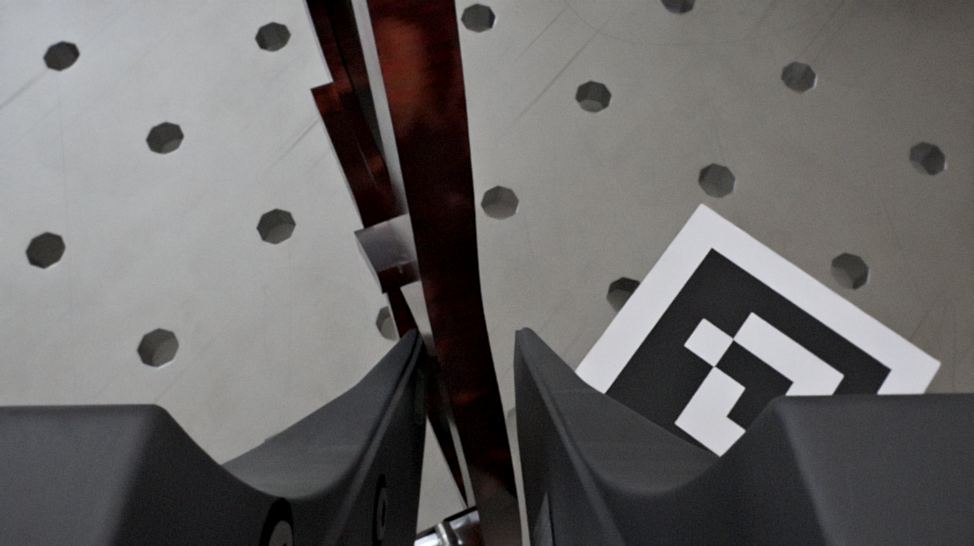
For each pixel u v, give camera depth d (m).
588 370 0.250
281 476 0.072
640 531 0.057
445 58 0.068
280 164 0.272
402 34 0.064
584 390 0.103
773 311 0.257
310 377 0.248
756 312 0.257
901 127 0.280
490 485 0.125
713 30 0.292
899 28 0.294
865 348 0.254
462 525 0.151
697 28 0.292
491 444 0.117
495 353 0.251
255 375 0.248
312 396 0.246
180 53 0.285
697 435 0.244
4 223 0.263
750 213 0.269
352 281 0.258
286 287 0.257
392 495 0.099
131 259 0.260
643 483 0.066
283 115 0.278
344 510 0.070
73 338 0.251
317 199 0.268
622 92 0.283
